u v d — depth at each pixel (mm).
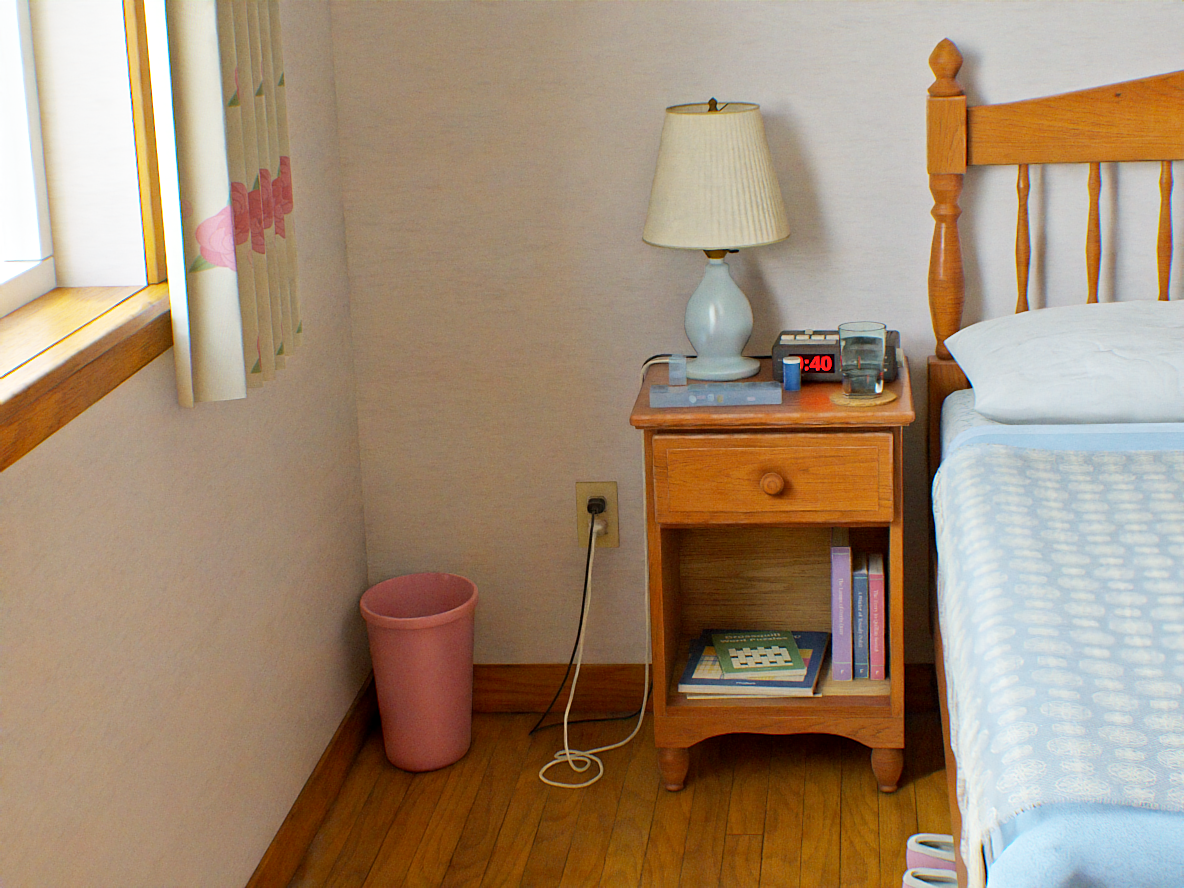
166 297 2728
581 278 3848
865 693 3641
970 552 2645
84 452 2553
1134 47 3662
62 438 2483
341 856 3482
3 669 2305
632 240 3823
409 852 3486
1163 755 2042
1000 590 2476
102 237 2775
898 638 3553
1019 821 1981
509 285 3864
